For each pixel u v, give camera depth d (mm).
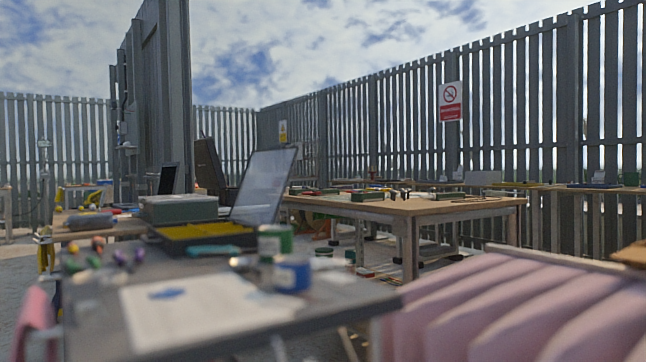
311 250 4856
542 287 909
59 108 6824
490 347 716
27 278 3883
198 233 1135
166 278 837
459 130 4390
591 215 3340
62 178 6855
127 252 1110
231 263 868
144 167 3328
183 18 2357
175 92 2290
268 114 8321
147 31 3091
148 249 1144
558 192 2814
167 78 2497
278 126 7960
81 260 1025
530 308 811
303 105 7133
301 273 728
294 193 2261
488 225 4130
